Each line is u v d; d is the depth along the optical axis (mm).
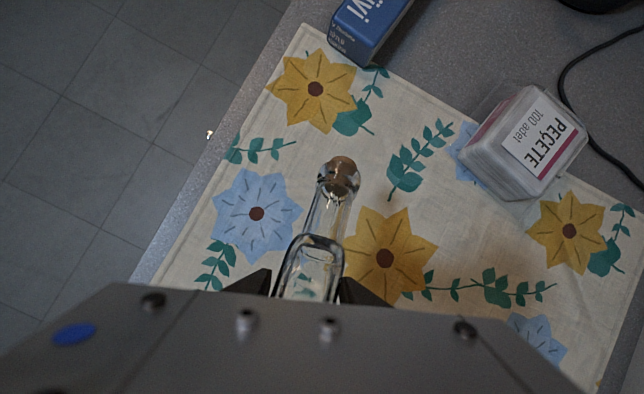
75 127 1169
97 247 1144
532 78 384
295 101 344
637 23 409
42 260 1119
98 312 69
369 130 351
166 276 313
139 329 65
